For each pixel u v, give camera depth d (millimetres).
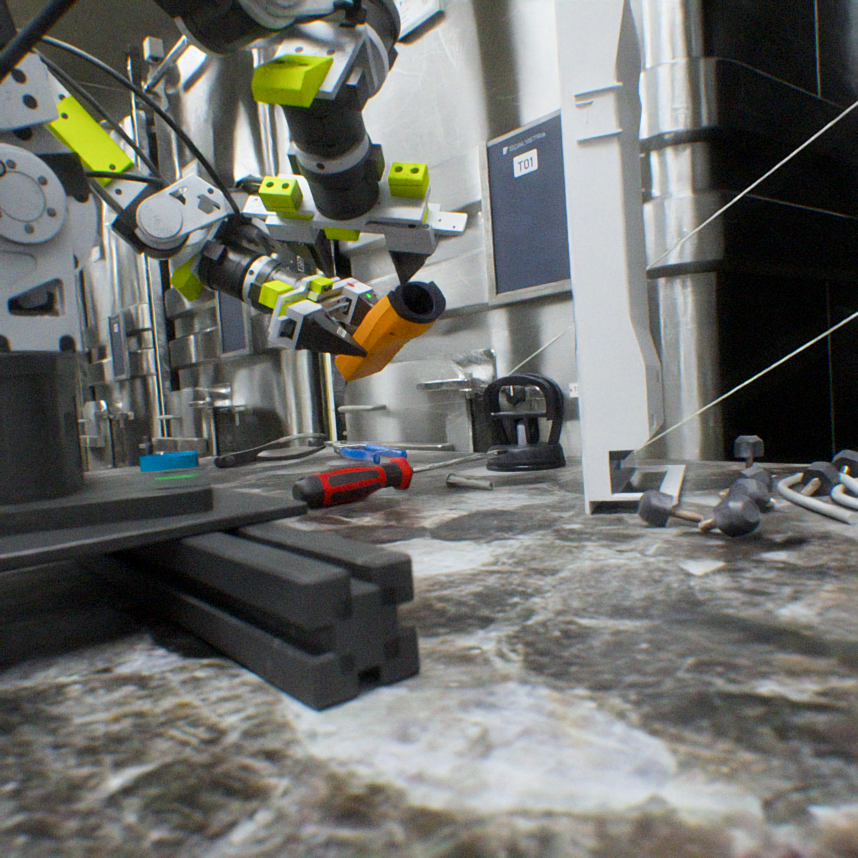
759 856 136
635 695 208
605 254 468
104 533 279
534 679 224
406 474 646
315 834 153
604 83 459
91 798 174
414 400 1317
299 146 546
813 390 1119
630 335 466
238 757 189
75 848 155
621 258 464
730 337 968
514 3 1130
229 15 443
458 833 150
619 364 470
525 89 1130
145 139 2432
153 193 745
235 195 773
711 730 185
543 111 1106
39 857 152
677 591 303
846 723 183
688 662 229
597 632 261
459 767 176
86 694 239
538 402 1171
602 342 473
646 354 504
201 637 282
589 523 457
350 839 151
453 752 183
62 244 339
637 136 590
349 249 1526
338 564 240
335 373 1584
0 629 321
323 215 607
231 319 2007
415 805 161
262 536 287
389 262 1453
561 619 278
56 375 328
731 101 929
